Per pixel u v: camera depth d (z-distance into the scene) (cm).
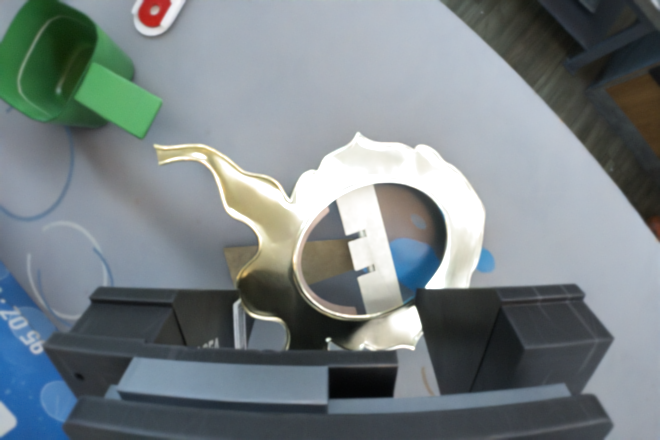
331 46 19.5
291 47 19.5
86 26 16.7
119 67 17.3
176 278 20.2
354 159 16.6
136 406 5.3
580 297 7.9
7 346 16.0
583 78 108.8
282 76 19.6
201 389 5.7
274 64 19.5
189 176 19.8
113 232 19.9
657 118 89.3
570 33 97.7
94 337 6.7
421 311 16.0
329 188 16.0
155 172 19.8
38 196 19.7
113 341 6.6
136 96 14.9
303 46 19.5
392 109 19.8
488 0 106.7
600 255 20.5
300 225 15.4
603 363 21.0
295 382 5.9
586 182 20.2
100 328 7.4
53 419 15.3
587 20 96.5
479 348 9.1
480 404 5.9
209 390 5.7
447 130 19.9
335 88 19.7
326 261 17.9
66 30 17.5
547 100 109.1
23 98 16.3
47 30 16.6
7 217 19.7
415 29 19.5
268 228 14.8
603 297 20.7
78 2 19.0
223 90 19.6
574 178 20.2
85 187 19.7
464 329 10.4
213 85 19.5
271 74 19.6
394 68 19.6
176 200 19.9
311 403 5.5
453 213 18.9
